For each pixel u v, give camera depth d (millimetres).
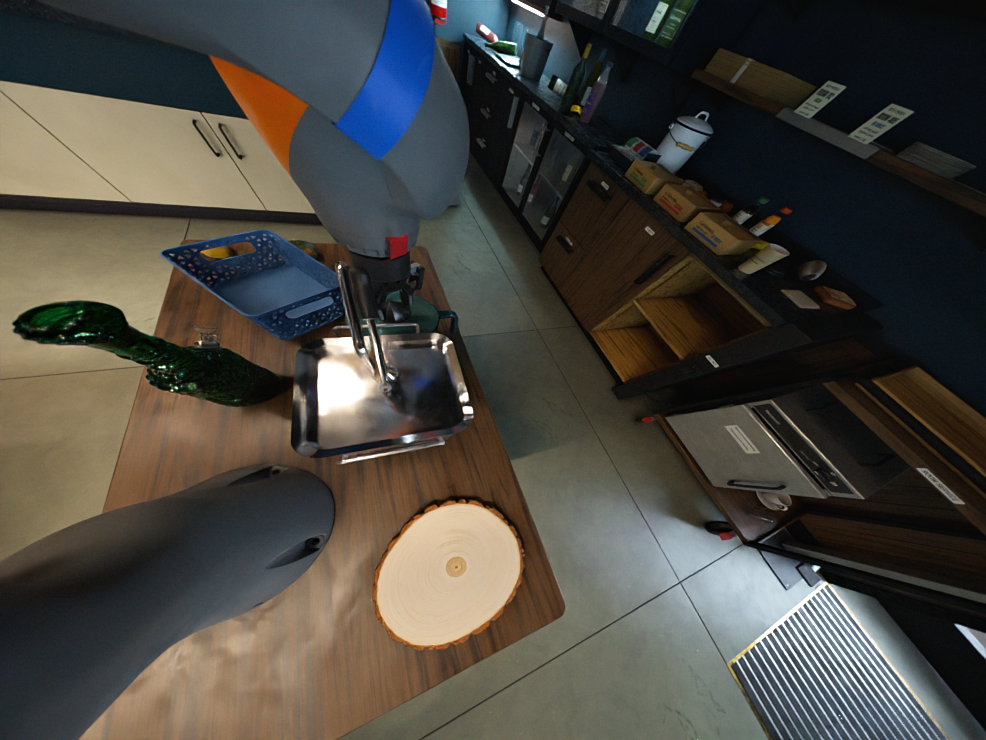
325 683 313
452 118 158
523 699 814
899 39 787
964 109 727
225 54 93
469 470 481
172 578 178
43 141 1088
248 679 302
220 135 1197
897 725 999
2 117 1004
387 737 719
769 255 831
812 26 921
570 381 1542
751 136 1125
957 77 726
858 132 754
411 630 343
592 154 1283
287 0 85
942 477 632
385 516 415
